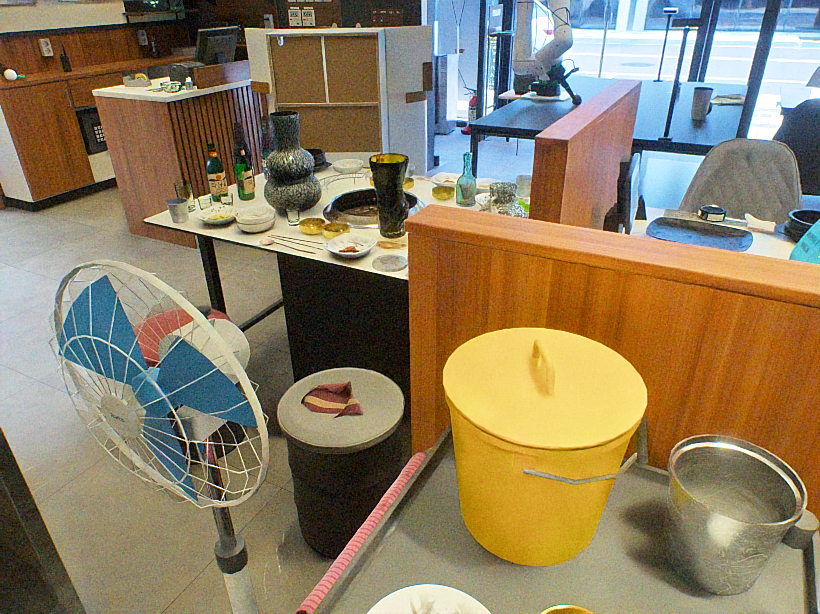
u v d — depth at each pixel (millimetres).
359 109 3286
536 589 661
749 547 598
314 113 3313
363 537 779
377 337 2052
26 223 4205
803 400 695
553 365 618
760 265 700
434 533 730
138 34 5145
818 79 4442
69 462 2072
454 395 633
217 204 2118
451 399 628
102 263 705
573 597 651
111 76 4648
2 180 4414
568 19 3367
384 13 4587
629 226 1551
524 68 3656
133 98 3405
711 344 718
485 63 5735
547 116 3250
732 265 702
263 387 2436
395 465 1635
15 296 3205
